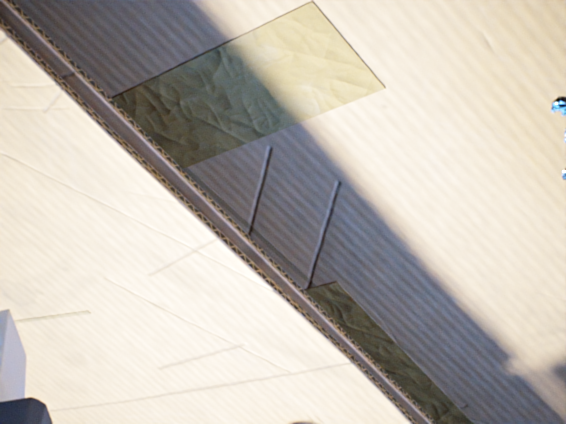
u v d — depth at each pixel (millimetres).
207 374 726
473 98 549
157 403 777
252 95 592
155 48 589
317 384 694
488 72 533
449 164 588
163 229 615
